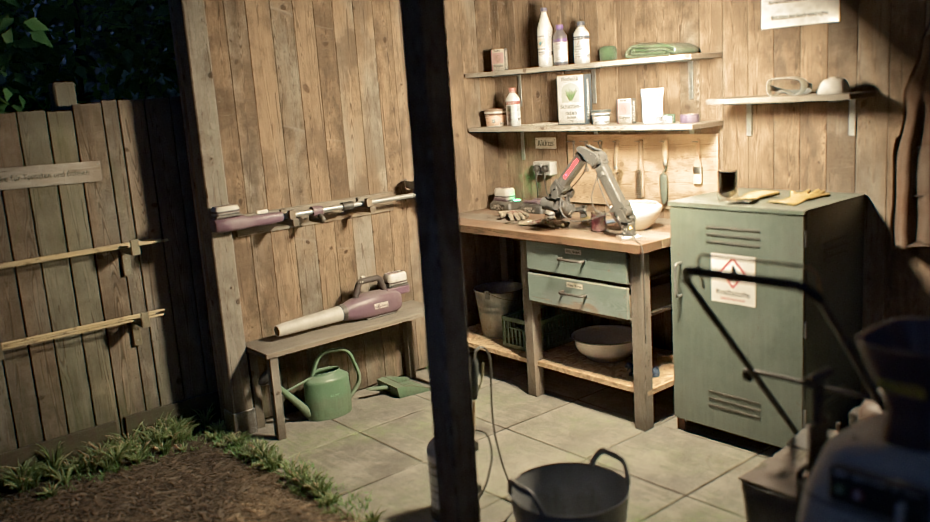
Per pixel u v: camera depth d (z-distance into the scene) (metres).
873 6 3.310
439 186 2.589
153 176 3.974
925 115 3.182
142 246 3.973
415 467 3.609
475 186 4.986
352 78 4.382
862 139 3.431
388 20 4.486
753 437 3.499
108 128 3.824
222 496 3.469
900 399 1.825
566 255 3.961
